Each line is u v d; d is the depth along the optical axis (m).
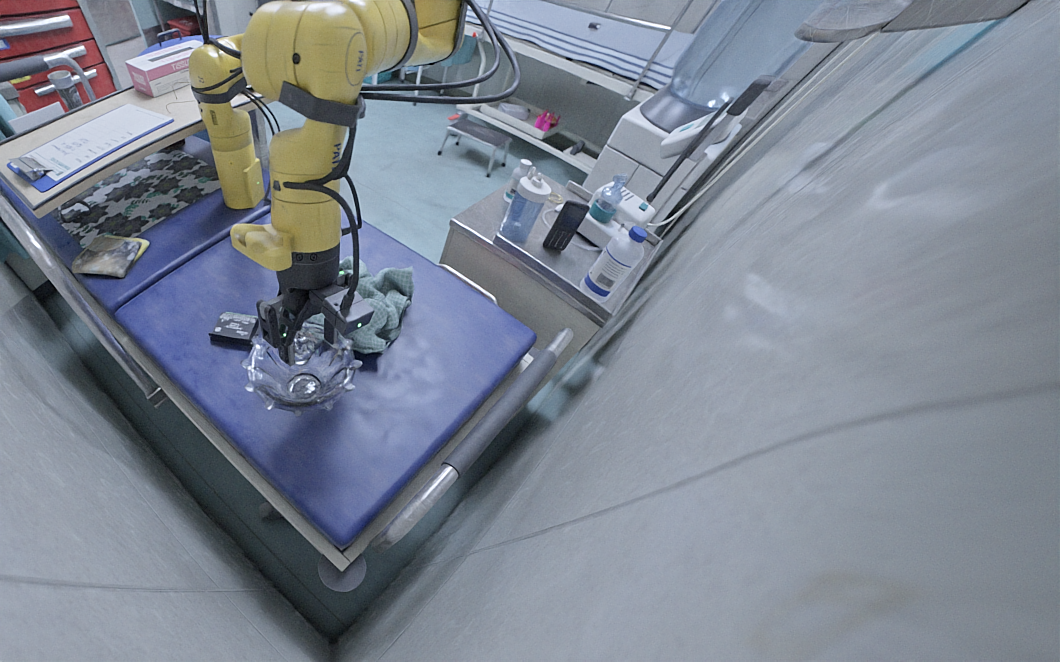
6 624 0.142
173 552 0.517
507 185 0.817
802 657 0.083
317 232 0.336
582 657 0.175
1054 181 0.151
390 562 1.274
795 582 0.097
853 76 0.670
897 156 0.259
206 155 0.874
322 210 0.322
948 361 0.114
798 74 1.557
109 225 0.758
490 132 2.058
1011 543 0.078
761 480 0.139
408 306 0.649
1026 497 0.082
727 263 0.400
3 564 0.173
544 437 0.822
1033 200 0.149
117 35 3.304
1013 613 0.072
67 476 0.373
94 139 0.611
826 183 0.319
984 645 0.070
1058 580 0.072
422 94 2.722
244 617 0.552
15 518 0.219
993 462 0.089
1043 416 0.092
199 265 0.702
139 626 0.262
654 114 0.844
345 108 0.243
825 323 0.169
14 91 1.038
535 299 0.753
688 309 0.442
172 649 0.276
